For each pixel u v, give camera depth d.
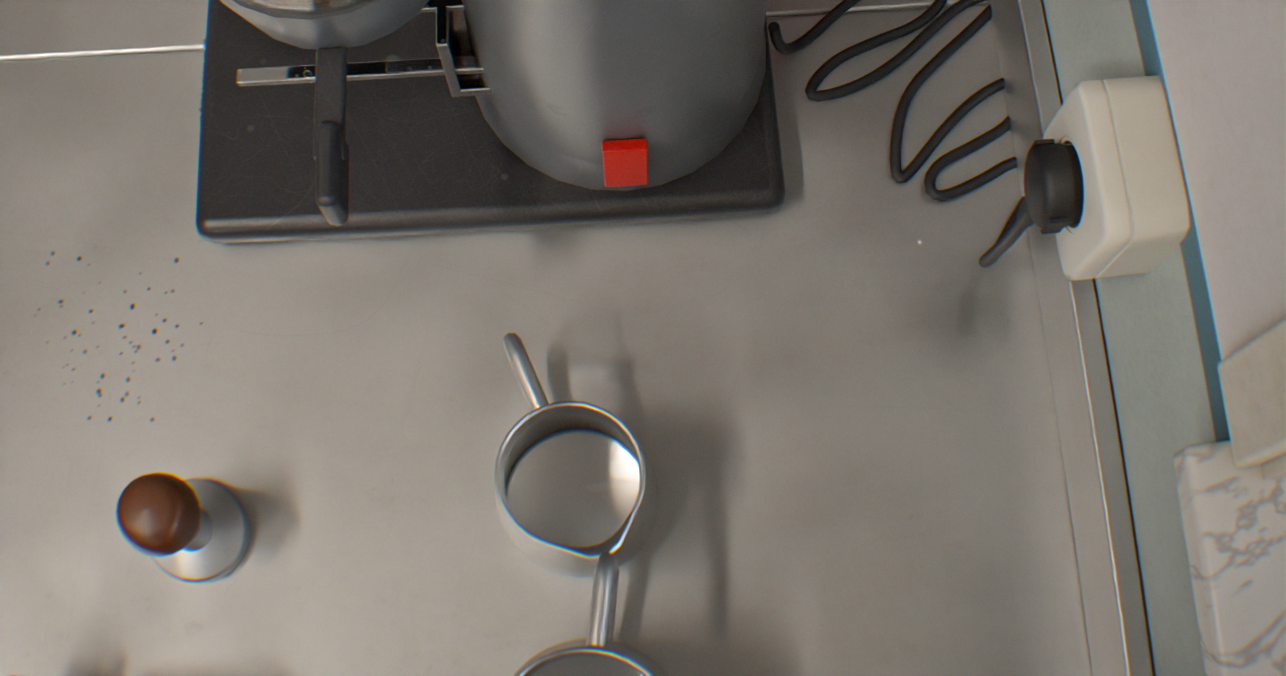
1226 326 0.574
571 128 0.728
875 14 0.870
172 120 0.828
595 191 0.786
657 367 0.774
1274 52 0.522
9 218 0.798
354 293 0.787
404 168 0.789
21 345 0.765
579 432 0.754
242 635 0.702
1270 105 0.527
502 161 0.792
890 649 0.710
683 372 0.773
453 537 0.730
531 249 0.801
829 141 0.834
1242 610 0.514
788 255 0.804
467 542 0.729
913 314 0.790
